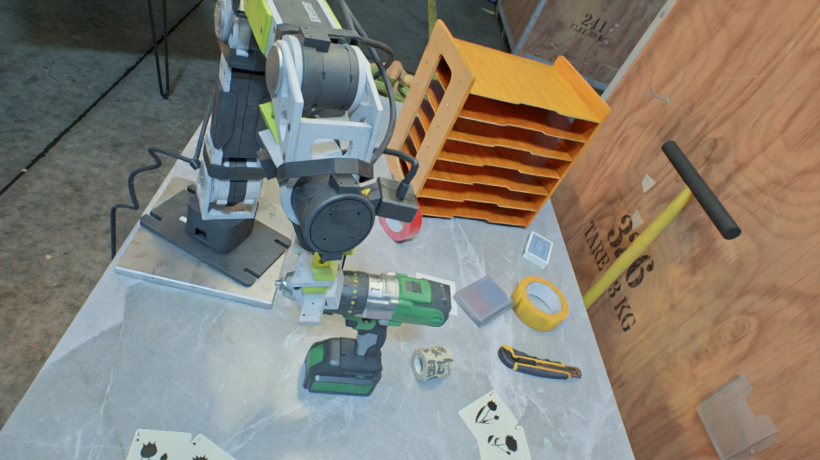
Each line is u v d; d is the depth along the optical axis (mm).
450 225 1119
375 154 506
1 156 1700
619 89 1438
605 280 1151
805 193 845
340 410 713
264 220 904
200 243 803
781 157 904
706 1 1194
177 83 2353
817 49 894
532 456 773
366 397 742
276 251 849
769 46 992
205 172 706
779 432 786
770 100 956
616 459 826
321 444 669
